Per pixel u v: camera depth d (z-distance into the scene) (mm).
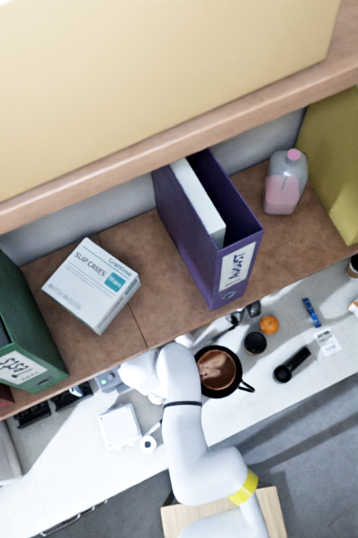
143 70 282
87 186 342
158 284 1013
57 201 342
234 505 1402
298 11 303
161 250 1039
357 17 375
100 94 283
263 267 1019
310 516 2149
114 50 259
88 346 973
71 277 950
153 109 317
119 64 269
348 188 931
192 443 956
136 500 2193
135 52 267
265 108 355
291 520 2146
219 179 772
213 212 725
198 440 966
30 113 270
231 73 323
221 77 321
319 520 2142
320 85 361
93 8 230
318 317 1539
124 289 938
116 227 1062
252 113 353
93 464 1410
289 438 2263
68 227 997
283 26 308
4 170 301
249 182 1090
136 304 1000
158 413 1454
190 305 995
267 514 1391
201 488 897
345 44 367
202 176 849
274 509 1395
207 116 348
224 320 1545
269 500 1404
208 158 771
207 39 285
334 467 2214
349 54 363
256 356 1503
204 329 1537
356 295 1560
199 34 279
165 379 1092
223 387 1202
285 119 1000
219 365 1223
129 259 1035
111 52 259
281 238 1040
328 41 342
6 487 1396
